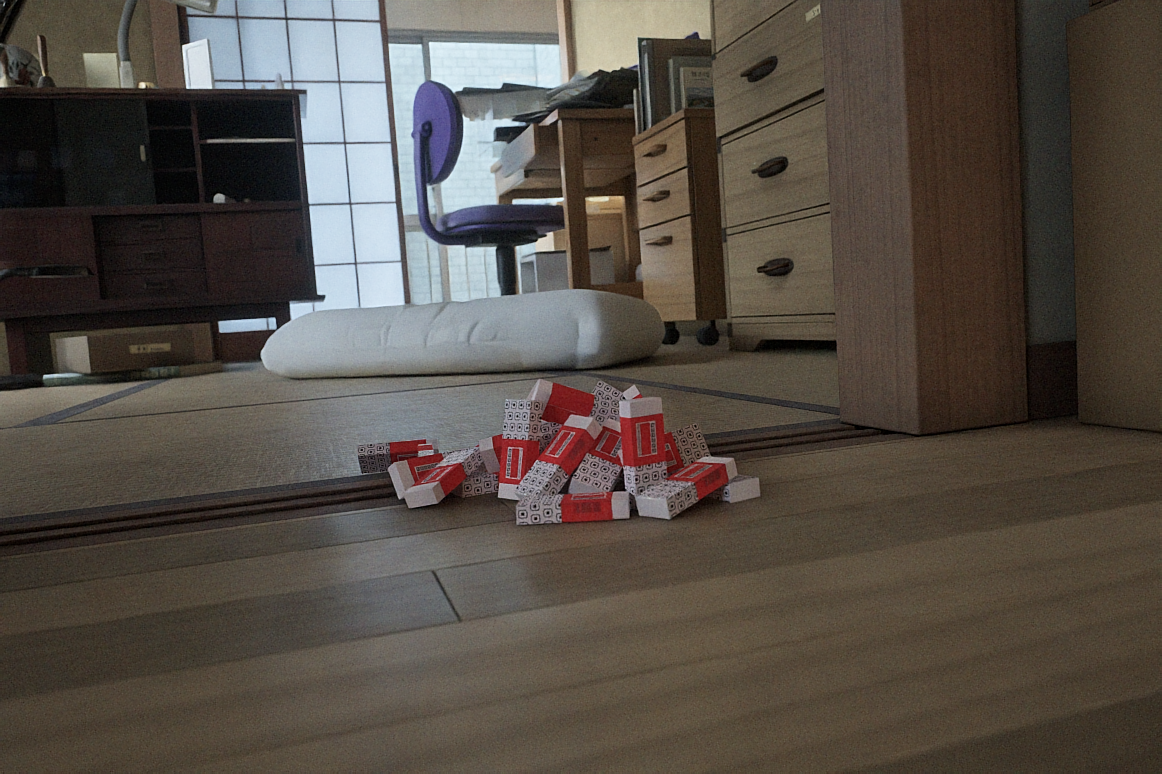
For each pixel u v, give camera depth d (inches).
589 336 65.55
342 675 11.38
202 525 21.10
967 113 26.40
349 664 11.73
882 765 8.30
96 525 22.58
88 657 12.69
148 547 19.25
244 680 11.44
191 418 50.29
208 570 16.99
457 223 107.59
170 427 45.91
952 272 26.54
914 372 26.43
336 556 17.36
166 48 148.44
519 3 203.26
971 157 26.52
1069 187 28.32
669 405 39.70
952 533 15.91
